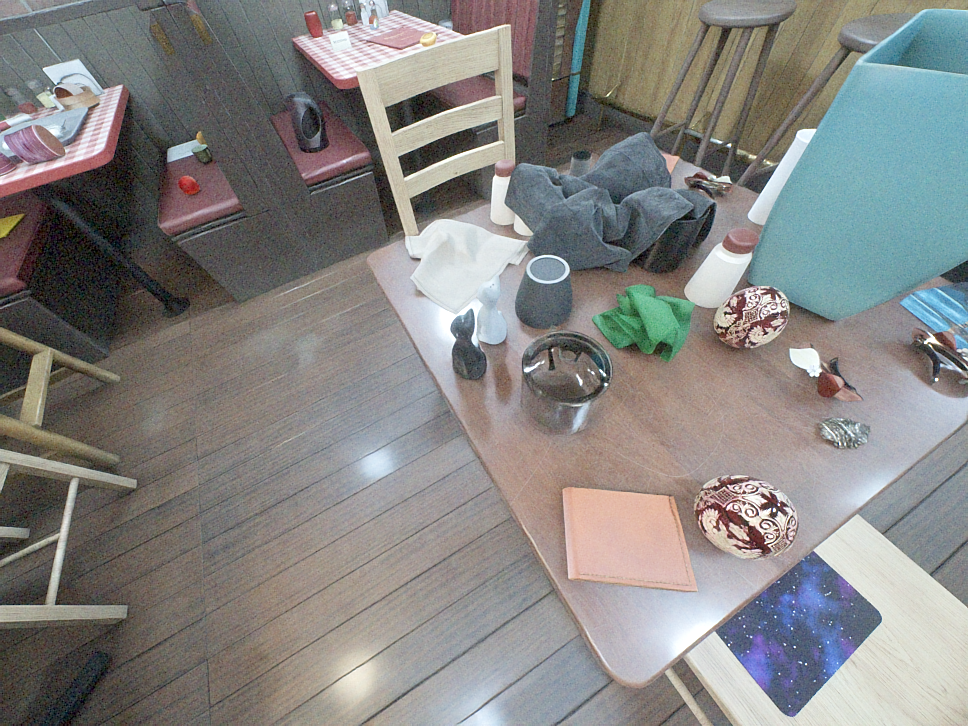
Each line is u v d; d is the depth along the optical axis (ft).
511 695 2.783
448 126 3.047
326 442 4.258
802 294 1.610
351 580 3.374
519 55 5.801
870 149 1.149
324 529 3.674
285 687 2.968
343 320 5.444
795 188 1.358
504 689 2.810
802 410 1.387
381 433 4.245
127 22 5.300
